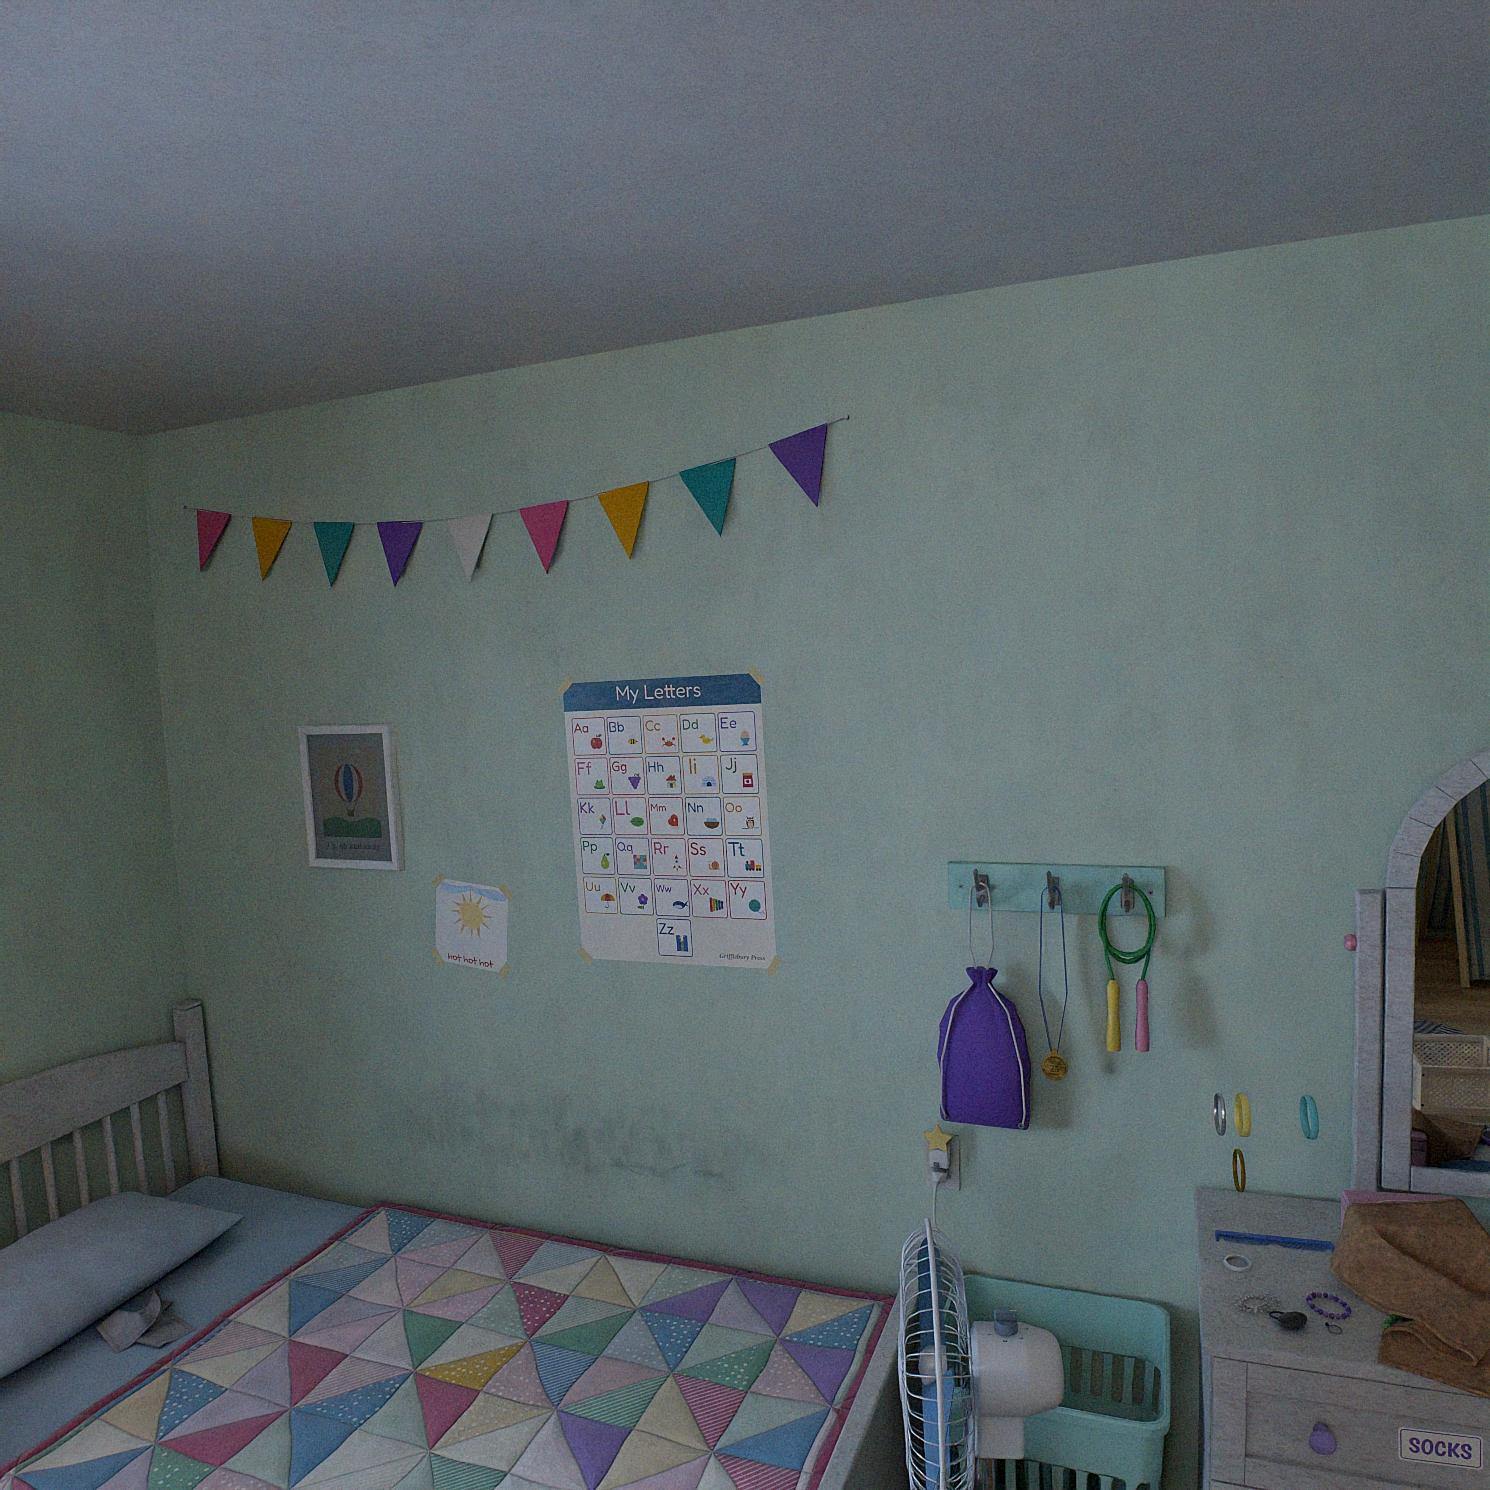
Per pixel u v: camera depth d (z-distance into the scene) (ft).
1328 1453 4.513
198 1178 8.838
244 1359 6.354
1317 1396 4.608
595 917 7.538
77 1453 5.553
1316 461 5.634
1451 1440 4.439
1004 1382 4.161
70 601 8.181
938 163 4.513
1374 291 5.458
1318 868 5.807
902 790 6.639
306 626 8.279
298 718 8.391
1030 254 5.647
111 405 7.732
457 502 7.659
